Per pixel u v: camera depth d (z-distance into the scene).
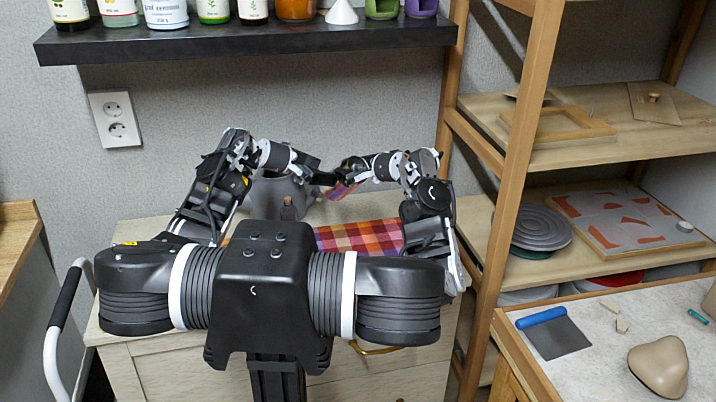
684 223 1.325
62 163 1.173
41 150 1.146
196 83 1.147
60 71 1.067
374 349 1.167
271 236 0.576
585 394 0.938
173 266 0.560
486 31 1.245
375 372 1.214
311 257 0.576
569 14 1.273
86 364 1.129
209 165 0.873
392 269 0.544
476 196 1.483
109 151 1.184
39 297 1.214
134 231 1.227
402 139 1.354
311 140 1.292
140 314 0.561
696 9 1.294
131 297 0.558
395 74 1.249
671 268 1.524
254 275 0.520
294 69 1.183
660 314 1.116
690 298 1.161
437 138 1.341
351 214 1.304
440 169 1.375
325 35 0.959
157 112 1.161
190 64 1.122
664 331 1.074
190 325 0.572
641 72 1.420
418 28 0.994
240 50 0.937
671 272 1.526
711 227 1.374
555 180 1.561
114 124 1.146
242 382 1.134
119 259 0.556
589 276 1.208
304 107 1.239
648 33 1.357
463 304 1.583
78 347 1.423
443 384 1.306
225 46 0.927
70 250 1.298
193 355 1.054
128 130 1.143
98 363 1.183
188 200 0.822
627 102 1.269
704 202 1.387
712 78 1.321
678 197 1.470
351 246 1.189
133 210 1.280
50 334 0.938
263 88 1.190
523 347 1.032
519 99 0.923
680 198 1.463
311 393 1.199
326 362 0.583
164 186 1.264
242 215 1.292
